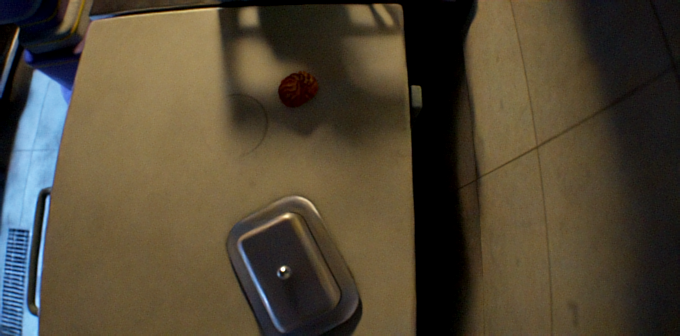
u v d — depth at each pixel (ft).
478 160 1.844
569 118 1.025
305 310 1.380
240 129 1.772
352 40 1.883
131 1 2.057
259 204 1.672
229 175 1.713
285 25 1.921
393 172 1.693
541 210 1.197
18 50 5.330
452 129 2.320
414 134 3.664
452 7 2.041
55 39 3.316
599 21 0.844
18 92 5.097
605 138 0.854
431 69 2.886
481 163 1.800
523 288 1.300
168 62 1.888
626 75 0.758
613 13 0.782
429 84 2.968
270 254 1.440
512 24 1.396
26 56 3.518
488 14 1.648
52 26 3.269
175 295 1.573
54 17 3.185
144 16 1.980
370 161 1.710
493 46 1.610
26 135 4.881
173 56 1.897
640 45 0.697
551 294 1.096
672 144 0.616
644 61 0.689
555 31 1.076
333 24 1.913
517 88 1.383
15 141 4.864
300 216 1.641
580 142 0.970
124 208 1.685
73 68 3.733
